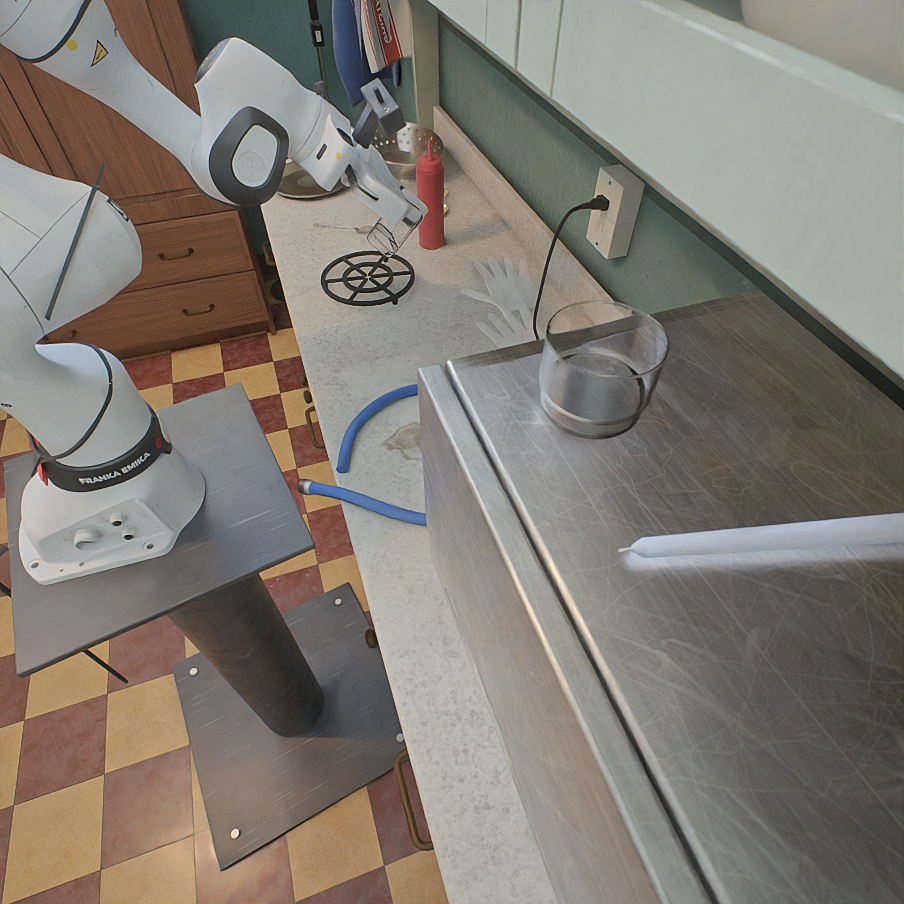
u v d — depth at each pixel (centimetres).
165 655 154.4
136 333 218.6
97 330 212.7
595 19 30.1
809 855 25.8
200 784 133.6
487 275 111.5
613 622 32.9
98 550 69.7
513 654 40.0
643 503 38.3
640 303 90.3
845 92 18.9
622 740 29.1
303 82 220.8
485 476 40.0
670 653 31.8
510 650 40.5
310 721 139.2
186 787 134.3
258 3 199.1
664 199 78.8
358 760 136.8
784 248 22.6
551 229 112.1
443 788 55.5
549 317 103.5
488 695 54.4
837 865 25.6
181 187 187.3
